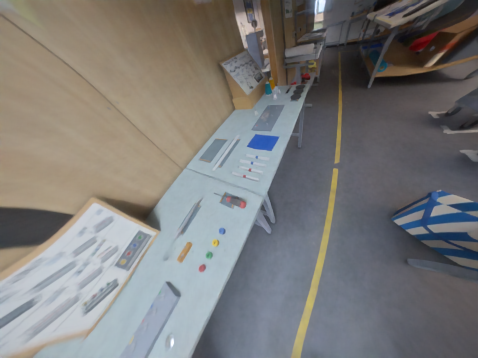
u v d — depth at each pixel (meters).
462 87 1.377
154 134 0.596
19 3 0.269
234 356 0.687
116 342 0.339
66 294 0.352
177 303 0.364
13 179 0.289
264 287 0.893
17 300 0.315
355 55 3.152
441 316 0.568
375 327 0.593
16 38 0.268
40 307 0.330
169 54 0.541
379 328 0.588
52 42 0.291
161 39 0.489
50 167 0.325
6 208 0.294
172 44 0.535
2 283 0.307
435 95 1.427
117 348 0.330
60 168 0.341
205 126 0.870
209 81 0.796
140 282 0.438
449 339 0.541
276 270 0.939
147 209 0.645
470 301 0.578
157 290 0.405
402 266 0.690
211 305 0.340
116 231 0.454
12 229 0.305
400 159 1.100
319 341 0.626
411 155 1.080
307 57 1.649
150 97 0.534
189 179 0.720
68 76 0.315
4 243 0.304
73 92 0.328
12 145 0.280
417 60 1.686
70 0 0.302
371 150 1.272
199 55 0.677
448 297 0.590
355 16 3.117
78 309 0.363
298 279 0.859
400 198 0.917
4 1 0.262
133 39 0.409
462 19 2.455
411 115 1.356
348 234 0.921
